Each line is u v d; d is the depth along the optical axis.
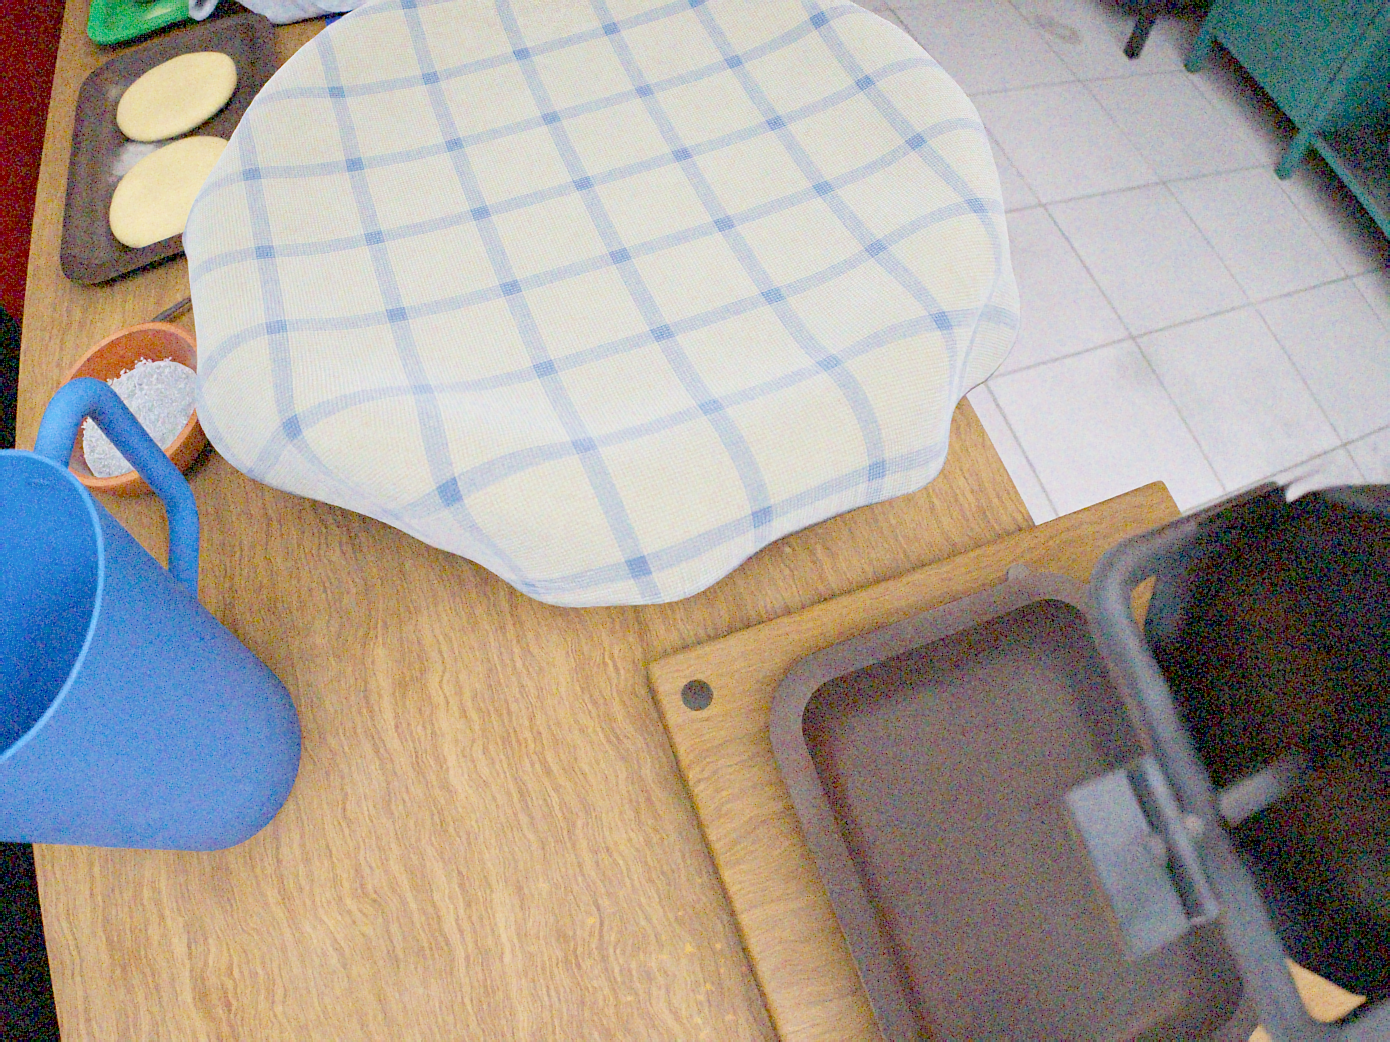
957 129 0.405
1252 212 1.797
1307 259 1.749
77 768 0.259
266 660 0.445
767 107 0.438
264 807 0.396
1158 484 0.467
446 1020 0.378
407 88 0.436
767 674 0.419
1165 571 0.248
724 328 0.376
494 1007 0.381
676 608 0.464
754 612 0.464
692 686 0.415
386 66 0.435
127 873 0.395
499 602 0.462
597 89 0.447
